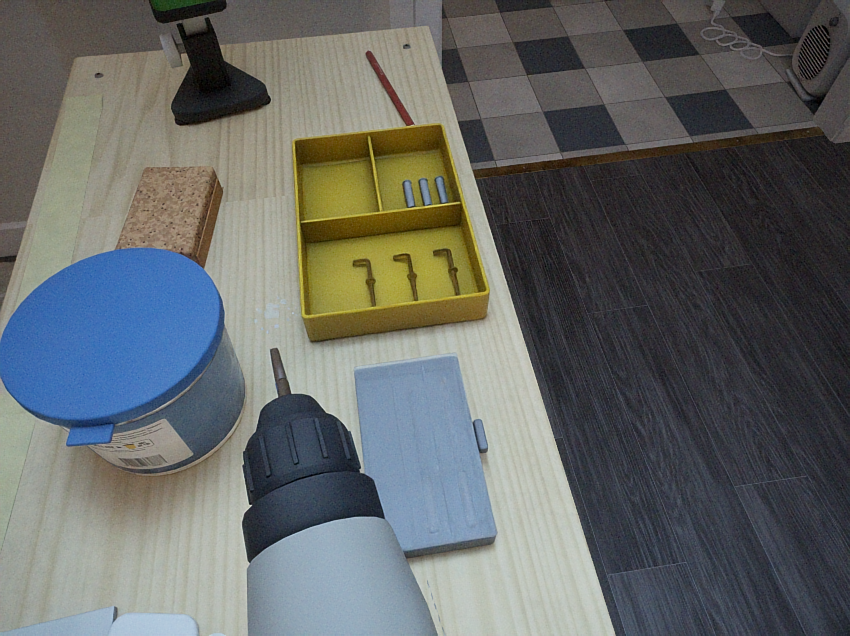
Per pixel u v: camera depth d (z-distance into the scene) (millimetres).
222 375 414
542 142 1886
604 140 1886
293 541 207
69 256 566
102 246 573
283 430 236
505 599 392
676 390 1381
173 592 398
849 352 1433
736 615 1117
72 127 674
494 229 1678
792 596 1135
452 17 2310
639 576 1156
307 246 565
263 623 198
